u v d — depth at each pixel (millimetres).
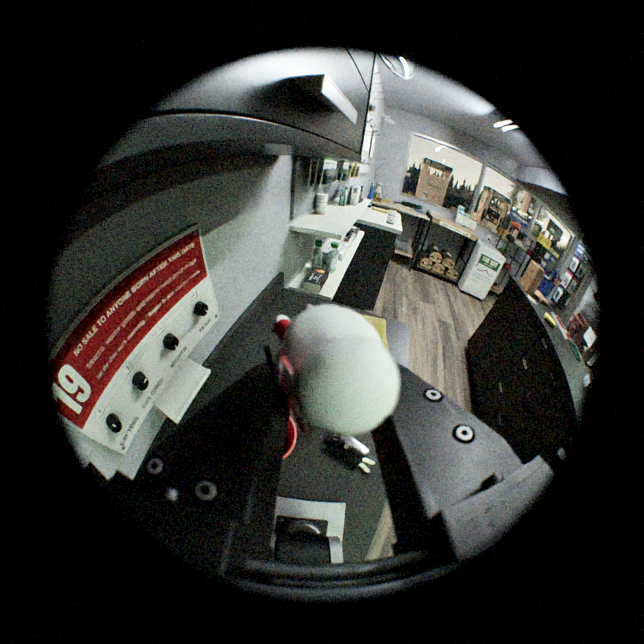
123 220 131
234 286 433
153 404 252
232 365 461
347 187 837
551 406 493
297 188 514
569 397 372
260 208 411
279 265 630
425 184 5468
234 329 462
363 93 182
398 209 2236
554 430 400
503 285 2670
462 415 51
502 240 2220
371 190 1622
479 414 1170
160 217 185
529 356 812
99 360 133
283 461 325
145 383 204
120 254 146
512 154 1071
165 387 264
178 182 183
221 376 435
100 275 125
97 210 88
